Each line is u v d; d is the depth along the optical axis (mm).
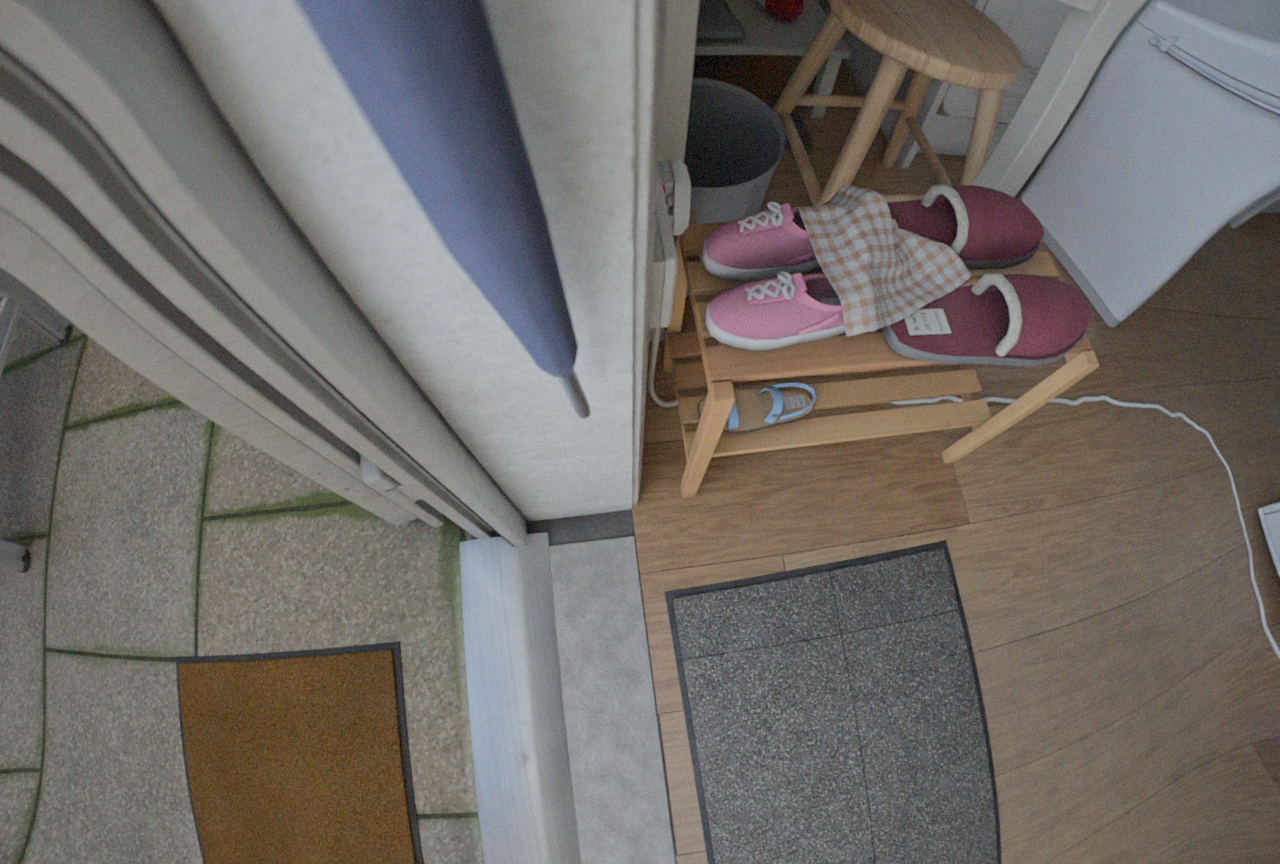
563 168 222
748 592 769
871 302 472
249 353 276
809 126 1090
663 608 770
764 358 511
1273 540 741
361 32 102
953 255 522
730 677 731
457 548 795
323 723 701
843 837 658
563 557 793
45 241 173
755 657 740
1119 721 695
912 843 651
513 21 156
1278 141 472
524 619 753
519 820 666
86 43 90
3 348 710
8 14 82
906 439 855
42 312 819
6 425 861
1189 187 589
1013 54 561
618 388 431
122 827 618
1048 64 439
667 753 706
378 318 302
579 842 667
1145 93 574
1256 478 836
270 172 193
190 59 134
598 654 749
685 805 684
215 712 697
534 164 218
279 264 214
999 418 691
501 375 386
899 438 855
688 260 559
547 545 797
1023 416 656
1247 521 802
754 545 799
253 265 194
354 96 126
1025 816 658
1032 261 560
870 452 847
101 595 753
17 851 593
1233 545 786
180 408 868
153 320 260
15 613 725
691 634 750
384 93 122
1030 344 482
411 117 129
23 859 590
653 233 306
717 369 506
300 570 780
